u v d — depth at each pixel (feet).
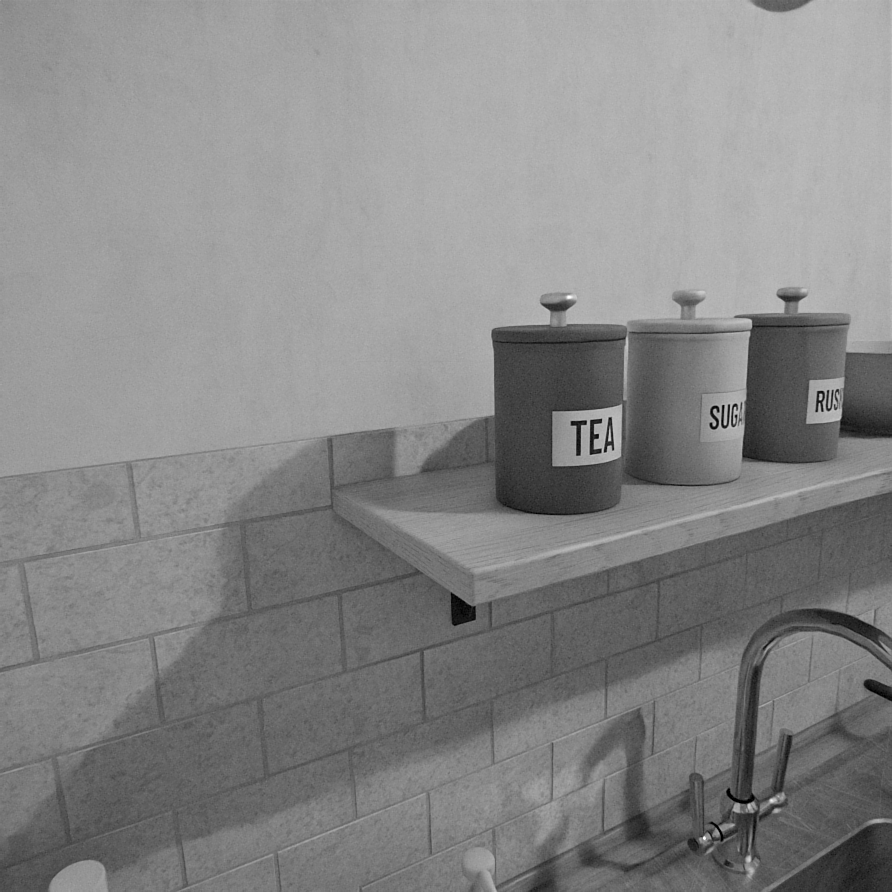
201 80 1.593
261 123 1.673
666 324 1.722
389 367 1.946
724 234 2.498
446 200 1.944
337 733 2.031
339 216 1.805
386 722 2.108
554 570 1.368
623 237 2.274
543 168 2.081
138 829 1.789
